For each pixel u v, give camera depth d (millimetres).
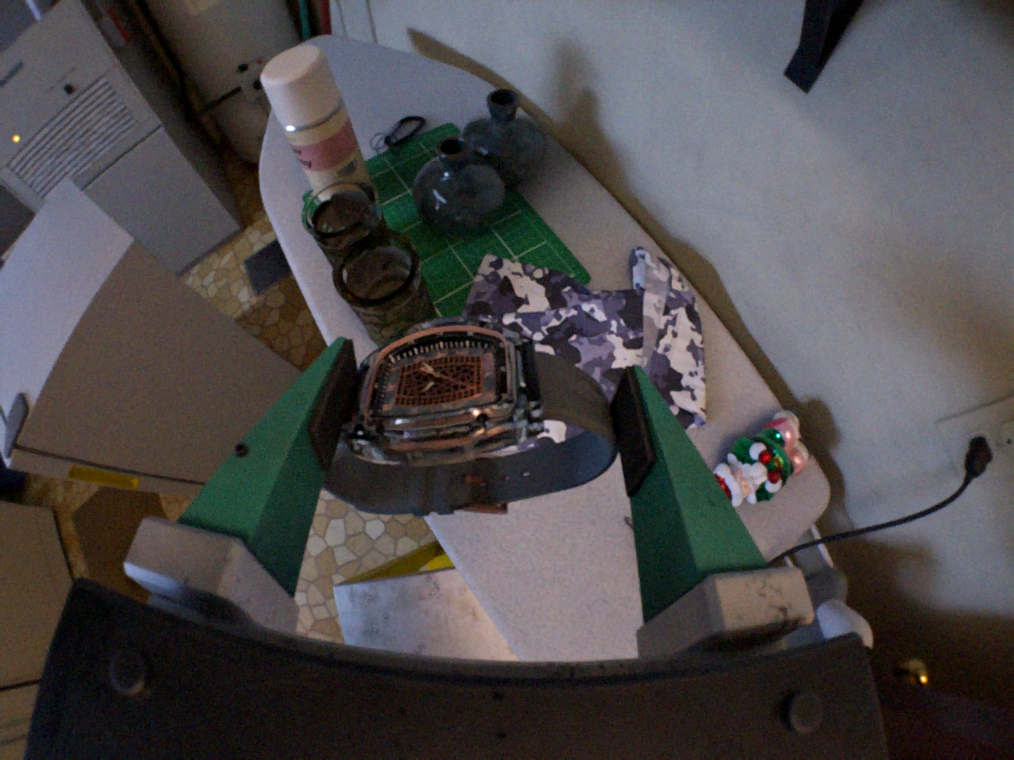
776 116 259
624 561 360
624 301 413
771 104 256
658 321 407
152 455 731
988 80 96
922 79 137
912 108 157
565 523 370
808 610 57
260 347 938
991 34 76
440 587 460
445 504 132
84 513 1139
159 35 986
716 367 414
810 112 230
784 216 314
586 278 437
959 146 140
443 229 415
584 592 352
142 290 553
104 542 1114
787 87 233
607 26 339
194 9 787
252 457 75
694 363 402
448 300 428
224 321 783
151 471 744
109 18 527
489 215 411
